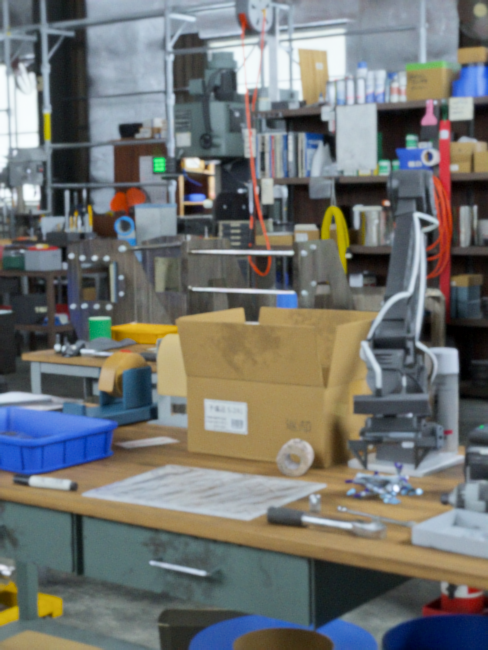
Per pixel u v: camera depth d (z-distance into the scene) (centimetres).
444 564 175.4
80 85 1454.9
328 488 222.1
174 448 259.9
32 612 332.9
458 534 190.3
